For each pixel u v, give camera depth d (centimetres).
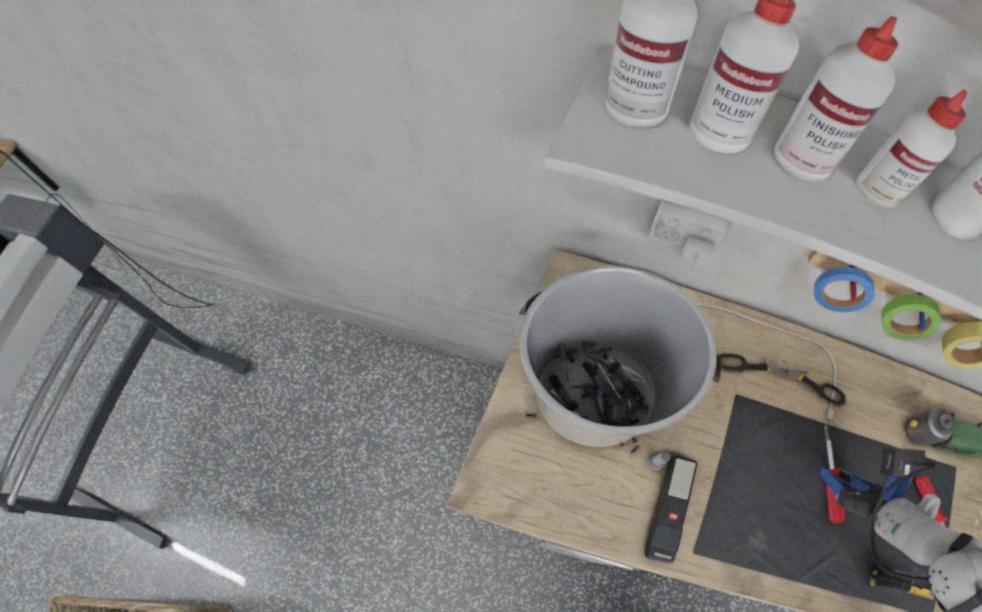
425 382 190.5
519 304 139.8
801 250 82.4
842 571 84.6
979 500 88.9
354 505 175.5
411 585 167.2
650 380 95.1
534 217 100.1
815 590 83.7
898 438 93.1
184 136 102.8
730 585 84.2
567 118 52.8
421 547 171.4
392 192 105.8
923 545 61.0
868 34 34.1
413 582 167.5
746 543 86.4
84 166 129.9
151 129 102.5
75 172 135.7
